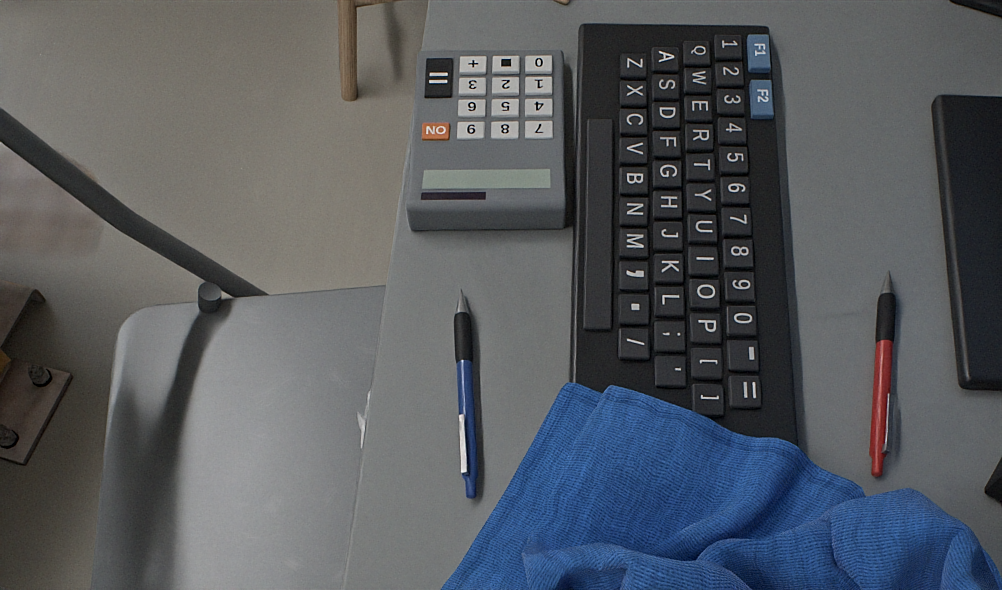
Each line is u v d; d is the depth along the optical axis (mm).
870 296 564
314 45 1638
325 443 857
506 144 594
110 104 1601
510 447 534
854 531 443
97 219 1517
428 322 565
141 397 878
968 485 520
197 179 1541
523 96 609
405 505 523
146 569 818
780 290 551
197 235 1501
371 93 1597
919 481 521
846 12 644
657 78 605
